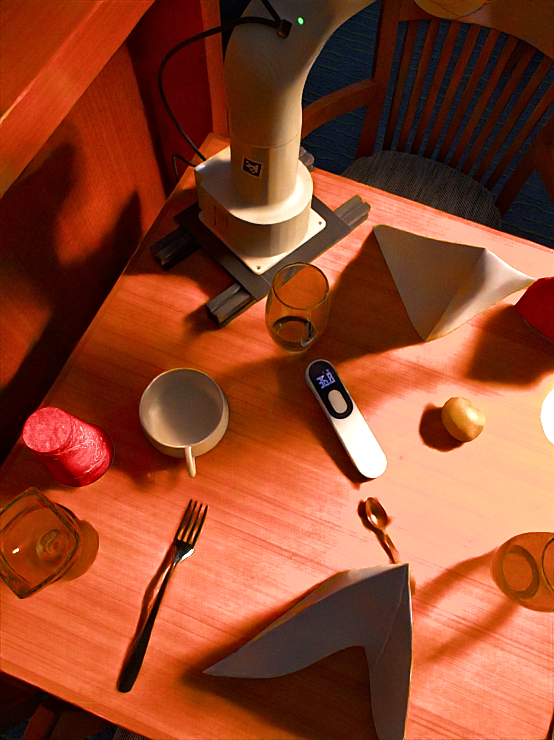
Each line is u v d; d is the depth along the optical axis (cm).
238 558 59.3
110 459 62.2
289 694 54.4
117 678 54.2
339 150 182.7
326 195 79.8
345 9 52.3
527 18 93.6
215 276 73.3
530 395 68.8
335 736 53.2
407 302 72.4
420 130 116.6
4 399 80.9
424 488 63.4
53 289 82.6
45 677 53.9
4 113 46.0
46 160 70.1
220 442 64.3
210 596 57.6
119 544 59.2
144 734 52.5
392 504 62.5
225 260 70.1
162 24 76.3
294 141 56.5
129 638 55.6
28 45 49.3
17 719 106.2
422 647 56.7
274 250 68.9
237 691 54.3
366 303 72.9
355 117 189.2
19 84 47.4
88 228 85.7
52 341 87.9
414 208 79.8
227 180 65.7
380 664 51.1
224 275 73.4
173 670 54.7
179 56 80.0
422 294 67.7
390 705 48.9
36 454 52.5
